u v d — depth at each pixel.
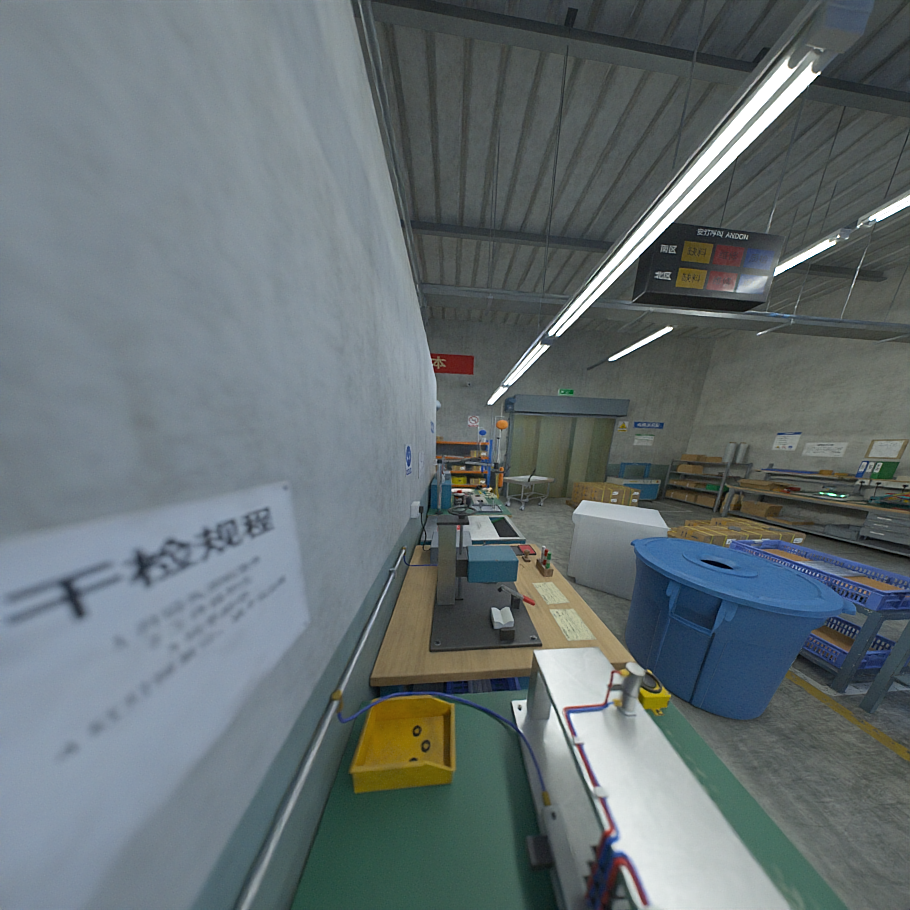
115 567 0.125
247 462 0.210
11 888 0.097
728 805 0.367
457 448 5.292
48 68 0.104
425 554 1.183
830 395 3.603
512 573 0.760
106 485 0.124
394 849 0.320
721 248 1.169
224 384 0.187
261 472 0.226
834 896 0.293
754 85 0.488
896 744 0.967
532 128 1.838
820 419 3.695
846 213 2.425
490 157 2.046
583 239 2.796
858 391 3.355
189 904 0.170
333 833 0.331
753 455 4.501
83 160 0.114
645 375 5.254
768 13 1.344
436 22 1.322
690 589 1.017
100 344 0.121
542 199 2.362
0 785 0.094
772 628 0.886
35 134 0.101
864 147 1.903
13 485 0.098
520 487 5.555
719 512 4.613
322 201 0.319
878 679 1.059
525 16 1.361
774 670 0.950
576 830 0.332
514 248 2.971
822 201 2.316
